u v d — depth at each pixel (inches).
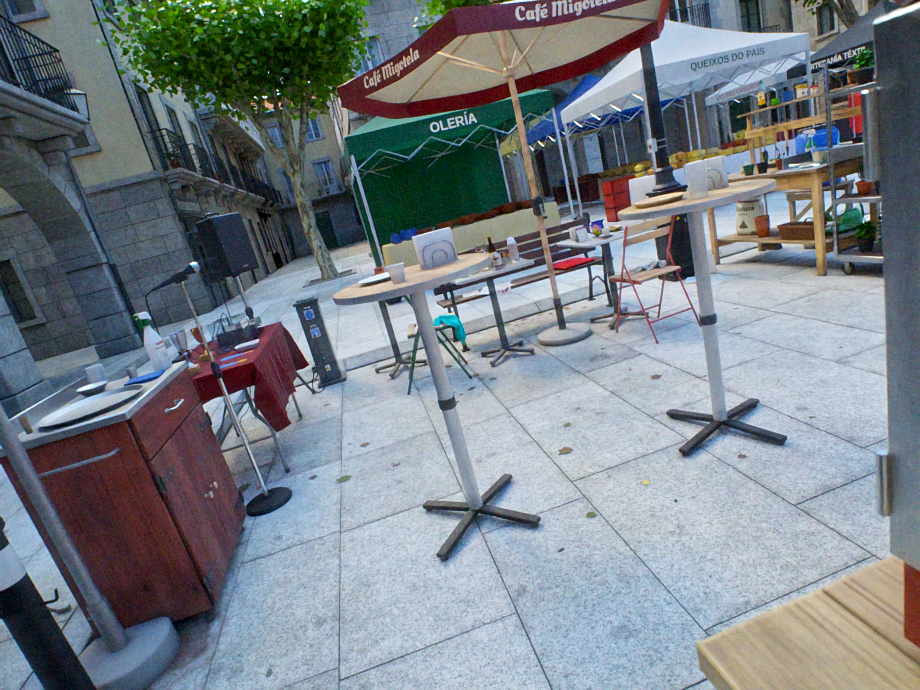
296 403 161.13
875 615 17.41
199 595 78.28
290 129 510.04
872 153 11.70
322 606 77.37
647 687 53.33
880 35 10.97
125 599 75.94
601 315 179.21
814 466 79.74
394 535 90.29
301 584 83.55
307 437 144.70
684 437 97.26
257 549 96.51
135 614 76.75
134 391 80.82
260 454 141.19
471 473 86.18
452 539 82.47
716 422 94.98
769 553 65.98
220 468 97.84
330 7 458.34
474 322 211.07
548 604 67.19
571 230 172.61
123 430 70.89
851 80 159.54
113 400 78.29
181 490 79.26
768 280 177.63
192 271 99.83
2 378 221.32
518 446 109.75
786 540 67.29
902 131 11.14
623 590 66.30
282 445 143.57
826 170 179.74
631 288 213.96
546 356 159.89
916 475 13.22
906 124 11.02
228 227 163.49
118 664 69.86
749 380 112.03
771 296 160.96
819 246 165.21
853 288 149.76
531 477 97.07
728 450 89.52
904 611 15.42
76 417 73.47
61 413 78.17
